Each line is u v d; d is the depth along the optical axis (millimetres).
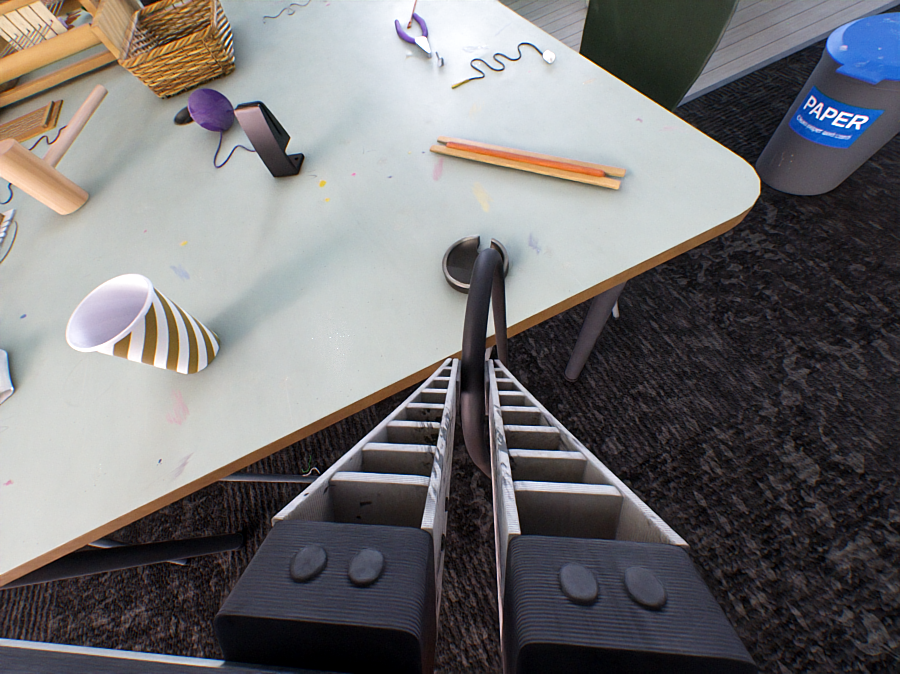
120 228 518
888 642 635
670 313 1004
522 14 2015
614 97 458
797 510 746
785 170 1084
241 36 802
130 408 359
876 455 766
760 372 887
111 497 316
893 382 825
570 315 1057
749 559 722
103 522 306
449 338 332
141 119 686
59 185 539
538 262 355
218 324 393
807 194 1103
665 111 428
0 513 329
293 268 414
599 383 946
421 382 1040
